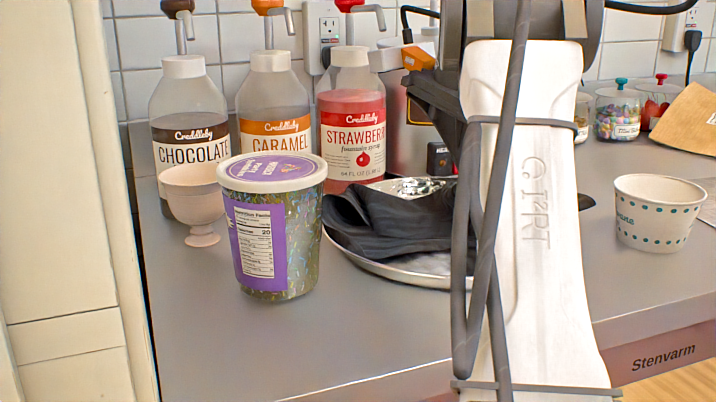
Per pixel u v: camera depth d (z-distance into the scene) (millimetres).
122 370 393
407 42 713
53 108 326
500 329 272
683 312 609
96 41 327
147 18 920
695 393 511
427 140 880
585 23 335
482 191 324
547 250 293
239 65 994
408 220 770
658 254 695
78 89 327
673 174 961
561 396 268
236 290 625
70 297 364
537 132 316
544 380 271
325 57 983
